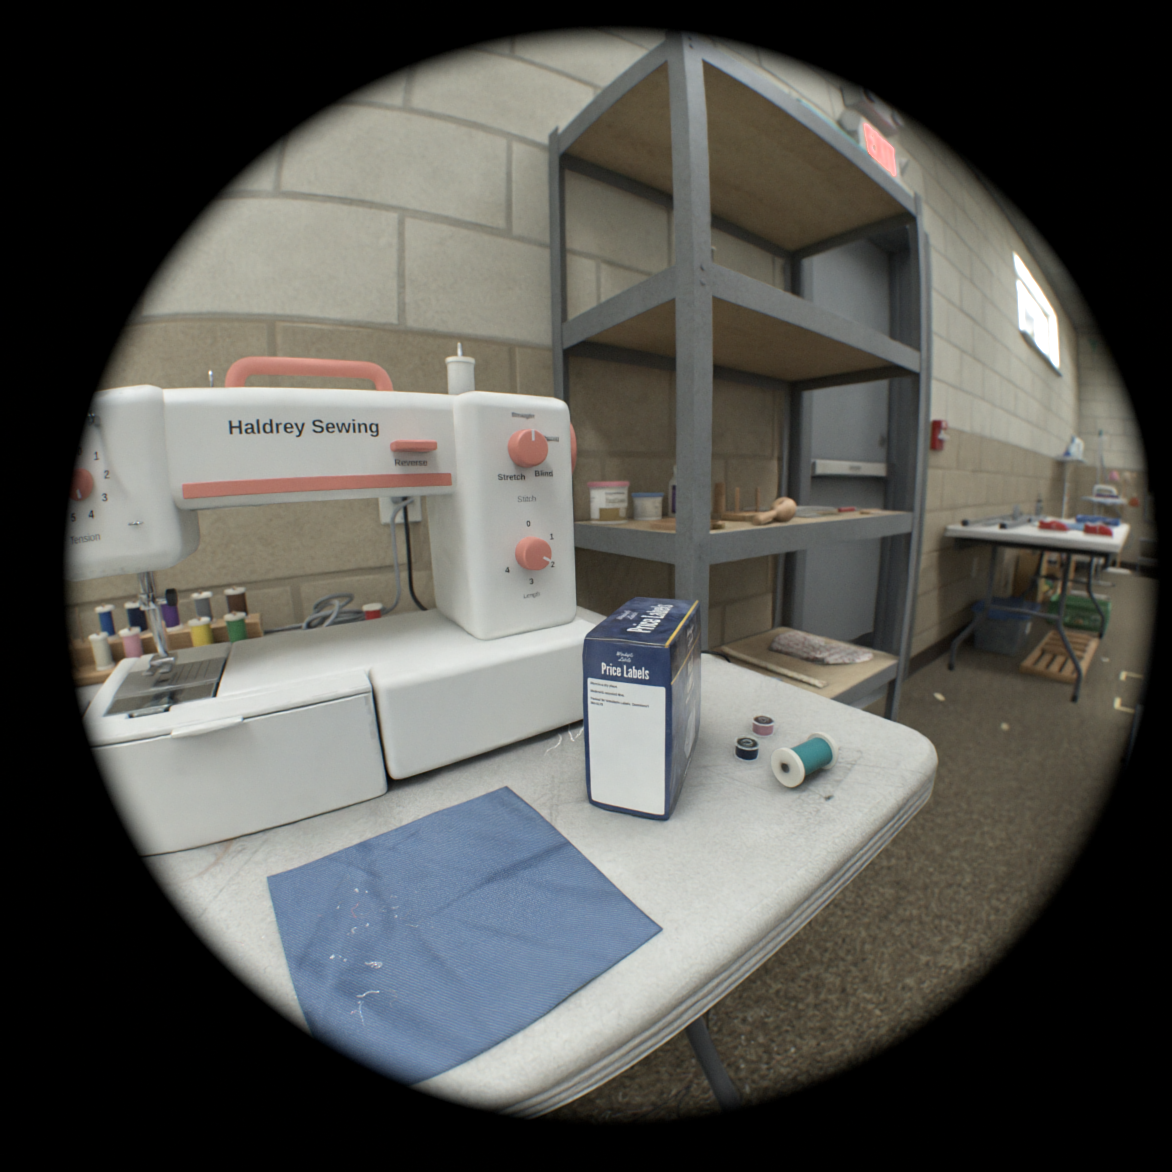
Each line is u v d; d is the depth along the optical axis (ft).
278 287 2.121
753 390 4.243
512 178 2.709
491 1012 0.568
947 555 7.781
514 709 1.220
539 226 2.859
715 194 3.304
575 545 3.094
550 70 2.685
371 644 1.265
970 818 4.076
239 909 0.693
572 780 1.118
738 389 4.126
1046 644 8.044
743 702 1.502
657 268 3.437
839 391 5.977
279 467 0.988
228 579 2.201
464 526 1.233
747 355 3.513
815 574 6.204
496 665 1.172
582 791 1.076
